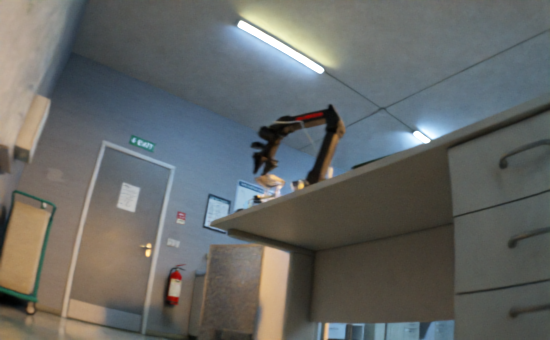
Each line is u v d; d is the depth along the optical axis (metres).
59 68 3.636
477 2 2.935
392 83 4.295
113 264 3.919
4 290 2.355
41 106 2.563
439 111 4.658
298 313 1.786
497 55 3.503
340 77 4.335
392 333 5.487
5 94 1.472
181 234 4.539
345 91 4.572
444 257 1.324
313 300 1.838
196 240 4.638
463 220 0.740
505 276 0.613
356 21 3.484
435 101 4.477
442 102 4.470
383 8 3.268
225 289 2.491
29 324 1.906
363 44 3.771
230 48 4.073
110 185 4.160
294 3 3.375
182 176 4.772
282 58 4.148
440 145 0.836
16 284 2.433
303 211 1.375
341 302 1.681
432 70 3.957
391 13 3.308
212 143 5.188
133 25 3.797
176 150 4.821
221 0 3.418
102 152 4.187
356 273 1.672
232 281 2.490
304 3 3.360
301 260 1.892
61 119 3.969
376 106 4.774
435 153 0.873
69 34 3.182
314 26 3.630
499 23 3.091
